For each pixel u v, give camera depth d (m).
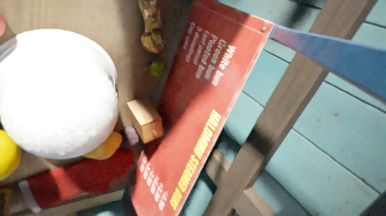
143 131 0.542
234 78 0.419
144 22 0.496
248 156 0.569
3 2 0.349
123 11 0.458
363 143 0.420
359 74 0.089
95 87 0.372
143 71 0.566
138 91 0.592
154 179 0.650
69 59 0.381
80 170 0.605
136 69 0.551
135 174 0.750
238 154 0.594
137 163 0.757
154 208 0.649
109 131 0.416
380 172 0.401
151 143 0.666
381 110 0.416
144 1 0.440
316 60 0.138
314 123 0.488
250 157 0.564
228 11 0.432
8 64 0.376
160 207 0.623
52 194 0.597
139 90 0.592
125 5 0.453
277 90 0.508
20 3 0.361
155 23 0.471
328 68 0.118
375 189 0.407
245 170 0.576
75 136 0.354
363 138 0.420
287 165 0.535
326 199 0.469
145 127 0.538
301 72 0.466
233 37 0.422
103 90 0.386
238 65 0.412
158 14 0.465
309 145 0.496
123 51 0.506
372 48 0.089
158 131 0.573
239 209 0.593
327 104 0.469
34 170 0.546
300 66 0.468
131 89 0.576
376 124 0.405
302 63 0.465
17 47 0.380
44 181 0.559
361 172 0.422
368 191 0.414
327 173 0.468
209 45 0.473
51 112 0.326
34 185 0.548
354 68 0.095
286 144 0.538
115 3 0.441
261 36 0.374
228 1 0.686
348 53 0.105
